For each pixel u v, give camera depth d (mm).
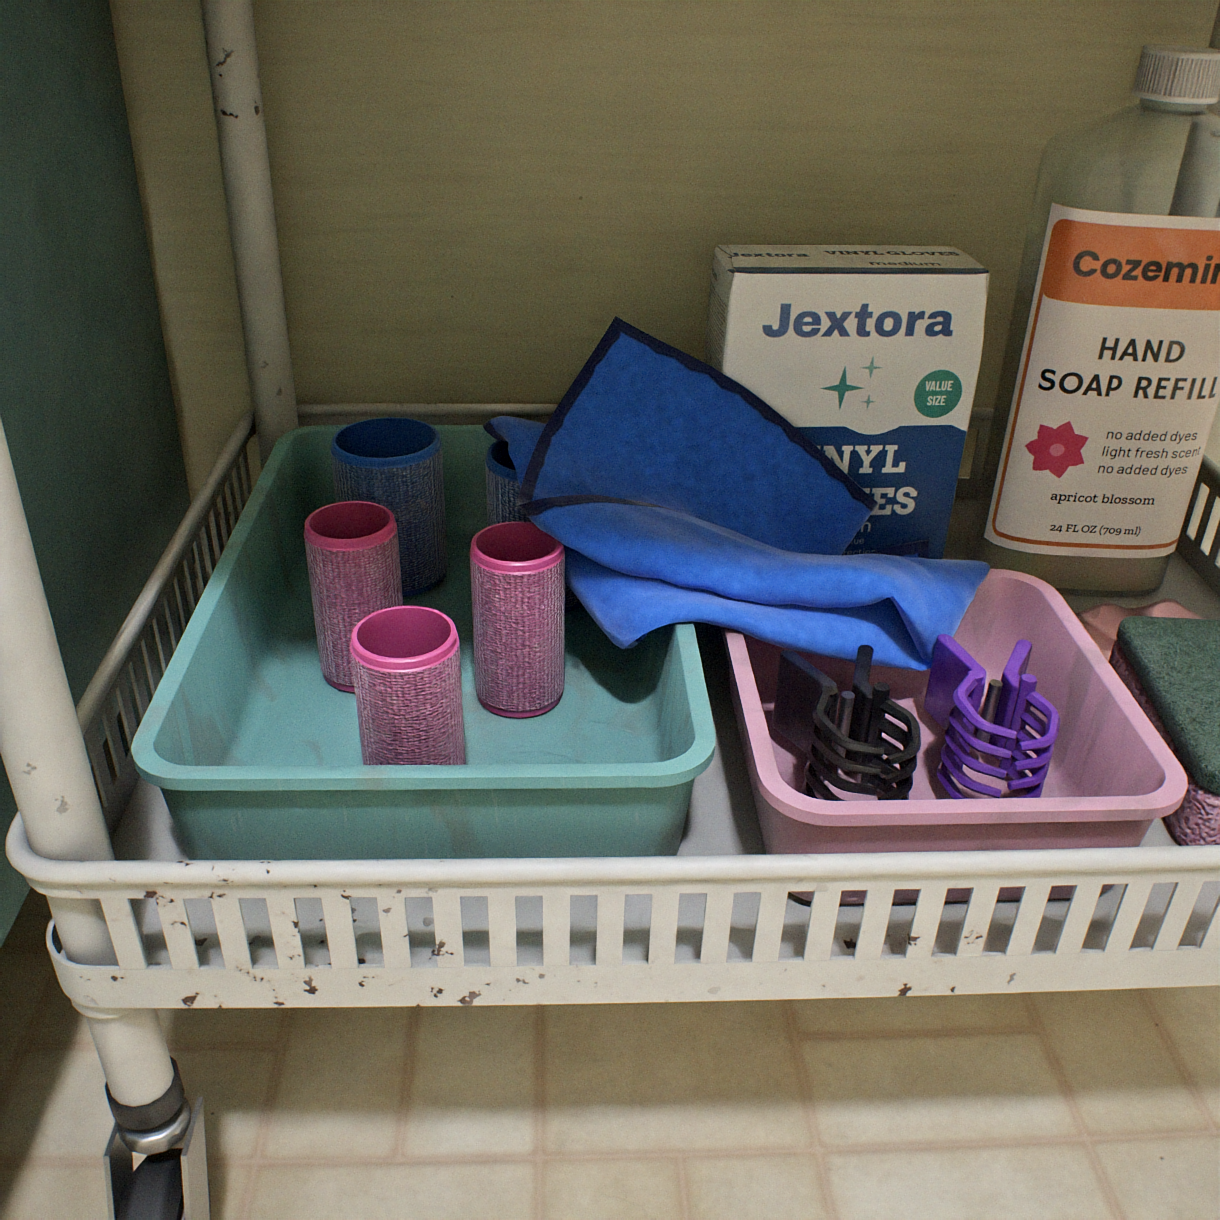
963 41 499
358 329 555
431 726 350
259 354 511
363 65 495
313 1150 423
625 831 338
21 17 381
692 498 462
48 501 408
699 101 508
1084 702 383
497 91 503
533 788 326
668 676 393
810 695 383
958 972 321
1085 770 379
